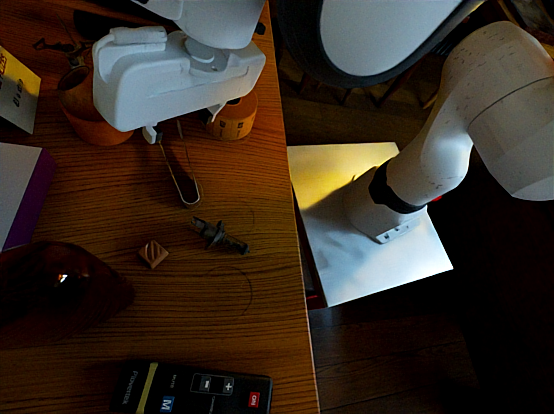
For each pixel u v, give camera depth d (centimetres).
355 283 55.3
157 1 20.0
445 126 39.2
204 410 27.8
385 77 16.3
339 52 14.4
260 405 29.5
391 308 142.3
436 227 130.6
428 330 144.0
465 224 116.5
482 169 218.0
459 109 36.6
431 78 250.2
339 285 54.0
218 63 27.4
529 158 29.9
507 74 31.5
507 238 100.6
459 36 238.1
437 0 12.7
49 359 26.9
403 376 129.8
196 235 36.3
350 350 126.8
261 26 24.9
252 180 42.4
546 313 88.9
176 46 25.4
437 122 39.6
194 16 20.4
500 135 32.0
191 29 21.2
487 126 33.3
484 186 109.1
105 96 22.6
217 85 30.5
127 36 19.7
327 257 55.6
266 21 59.7
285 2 14.2
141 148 38.8
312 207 59.4
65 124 36.7
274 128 48.1
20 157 29.9
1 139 33.5
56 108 37.2
